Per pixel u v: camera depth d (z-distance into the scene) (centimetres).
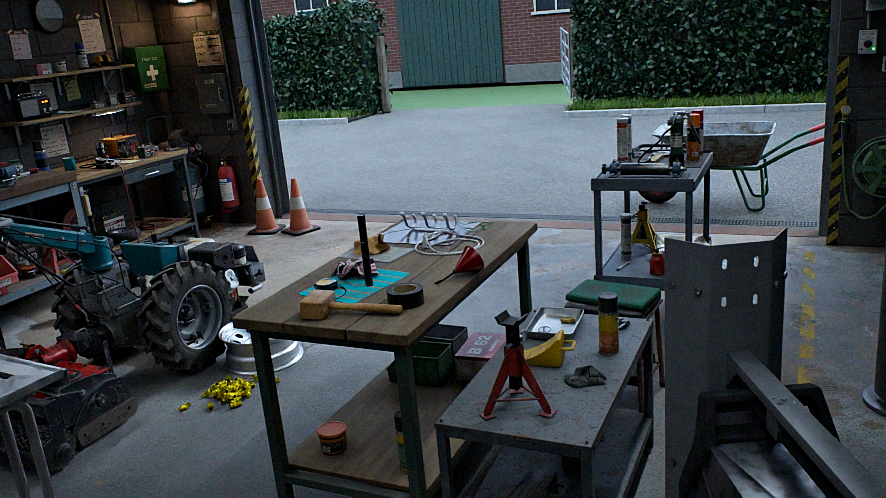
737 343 169.2
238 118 675.9
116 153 622.7
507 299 465.0
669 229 571.9
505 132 1086.3
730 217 589.9
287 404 360.5
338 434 266.8
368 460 263.9
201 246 421.7
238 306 467.1
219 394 367.4
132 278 433.7
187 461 320.0
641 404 320.0
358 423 288.7
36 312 518.5
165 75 678.7
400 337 221.1
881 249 491.3
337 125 1322.4
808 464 136.9
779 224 561.6
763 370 160.3
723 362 170.5
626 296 321.2
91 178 552.2
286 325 237.4
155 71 668.2
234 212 709.6
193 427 347.3
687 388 176.6
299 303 237.0
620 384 240.6
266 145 696.3
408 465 238.9
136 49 648.4
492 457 302.9
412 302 239.5
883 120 474.1
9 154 565.2
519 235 306.1
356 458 265.8
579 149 913.2
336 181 857.5
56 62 575.9
